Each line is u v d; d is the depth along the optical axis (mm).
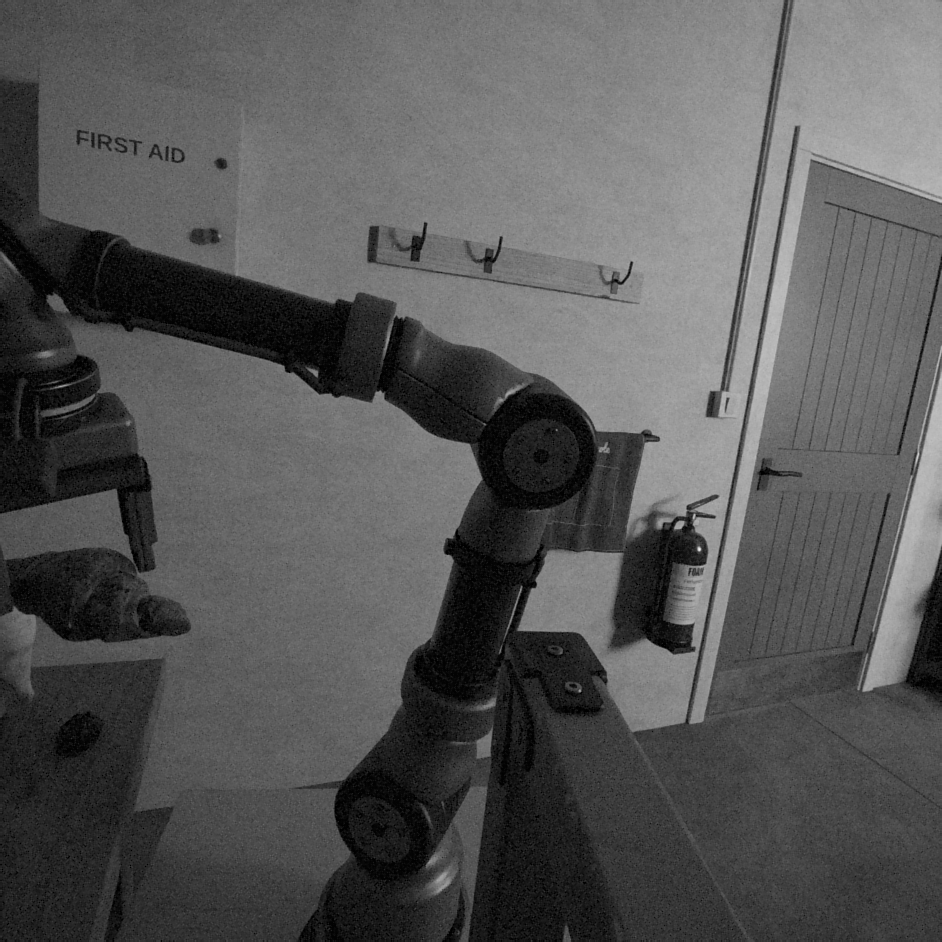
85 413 338
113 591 369
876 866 1592
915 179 2029
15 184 1171
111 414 354
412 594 1682
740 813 1754
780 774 1950
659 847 130
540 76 1505
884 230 2062
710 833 1664
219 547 1465
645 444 1863
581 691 187
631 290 1706
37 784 513
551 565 1831
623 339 1755
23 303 294
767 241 1871
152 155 1121
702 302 1830
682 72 1644
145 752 594
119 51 1186
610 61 1563
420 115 1422
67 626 363
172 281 300
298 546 1536
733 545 2071
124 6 1173
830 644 2435
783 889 1494
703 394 1905
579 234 1635
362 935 430
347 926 438
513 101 1494
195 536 1439
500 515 360
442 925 445
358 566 1607
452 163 1473
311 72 1319
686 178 1719
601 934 115
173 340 1334
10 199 278
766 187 1827
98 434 347
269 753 1627
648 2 1566
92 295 293
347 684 1668
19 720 591
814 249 1949
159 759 1520
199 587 1468
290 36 1290
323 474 1521
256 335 313
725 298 1858
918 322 2223
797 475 2050
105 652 1419
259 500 1477
